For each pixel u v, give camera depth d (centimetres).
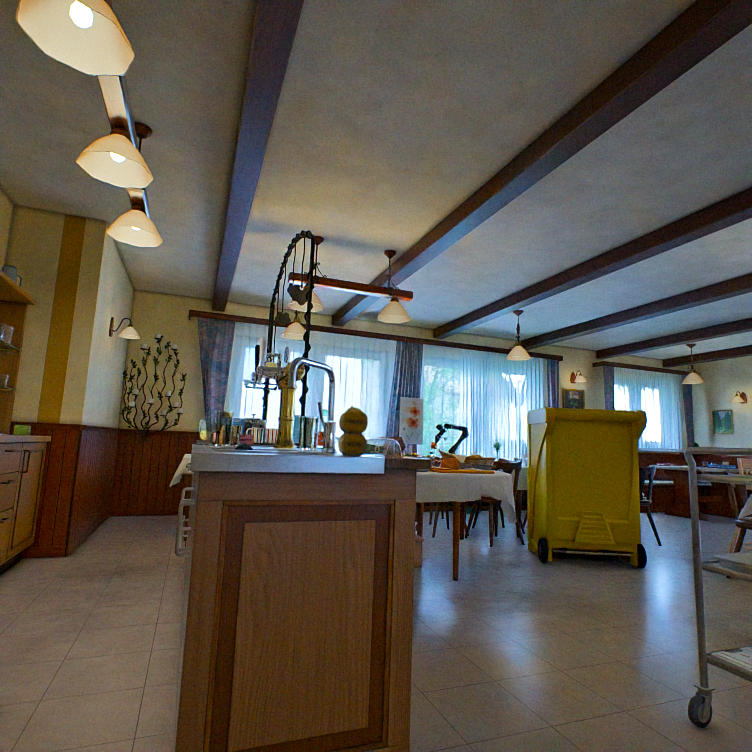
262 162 285.4
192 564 103.9
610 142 275.7
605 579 356.9
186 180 333.9
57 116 271.3
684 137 268.9
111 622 240.0
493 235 401.8
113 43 156.1
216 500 107.4
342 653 113.2
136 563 351.9
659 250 385.7
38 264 381.2
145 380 569.8
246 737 103.8
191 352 603.1
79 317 387.0
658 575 374.7
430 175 316.3
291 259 471.9
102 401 455.6
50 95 254.6
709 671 210.6
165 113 265.4
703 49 193.6
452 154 292.7
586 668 209.0
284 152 297.1
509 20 199.7
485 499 476.9
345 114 260.6
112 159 226.0
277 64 209.7
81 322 387.1
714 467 741.3
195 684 101.4
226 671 104.5
